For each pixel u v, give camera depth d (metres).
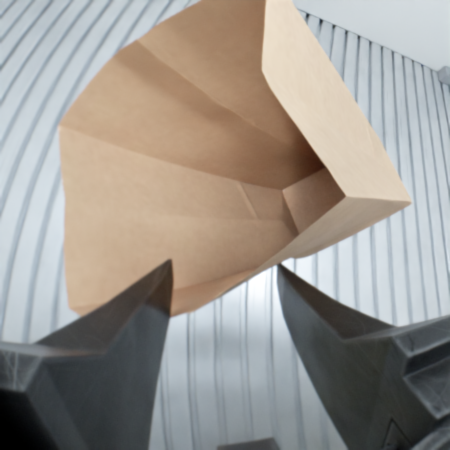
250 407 0.201
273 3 0.091
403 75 0.715
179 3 0.381
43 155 0.168
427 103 0.715
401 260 0.453
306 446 0.203
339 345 0.055
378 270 0.417
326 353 0.058
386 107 0.608
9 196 0.117
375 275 0.413
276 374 0.244
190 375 0.187
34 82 0.177
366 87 0.597
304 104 0.103
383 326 0.063
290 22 0.104
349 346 0.052
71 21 0.231
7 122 0.135
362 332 0.059
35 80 0.178
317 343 0.062
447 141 0.689
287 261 0.337
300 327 0.071
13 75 0.150
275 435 0.198
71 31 0.229
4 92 0.137
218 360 0.219
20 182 0.133
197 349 0.205
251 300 0.279
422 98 0.705
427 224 0.528
